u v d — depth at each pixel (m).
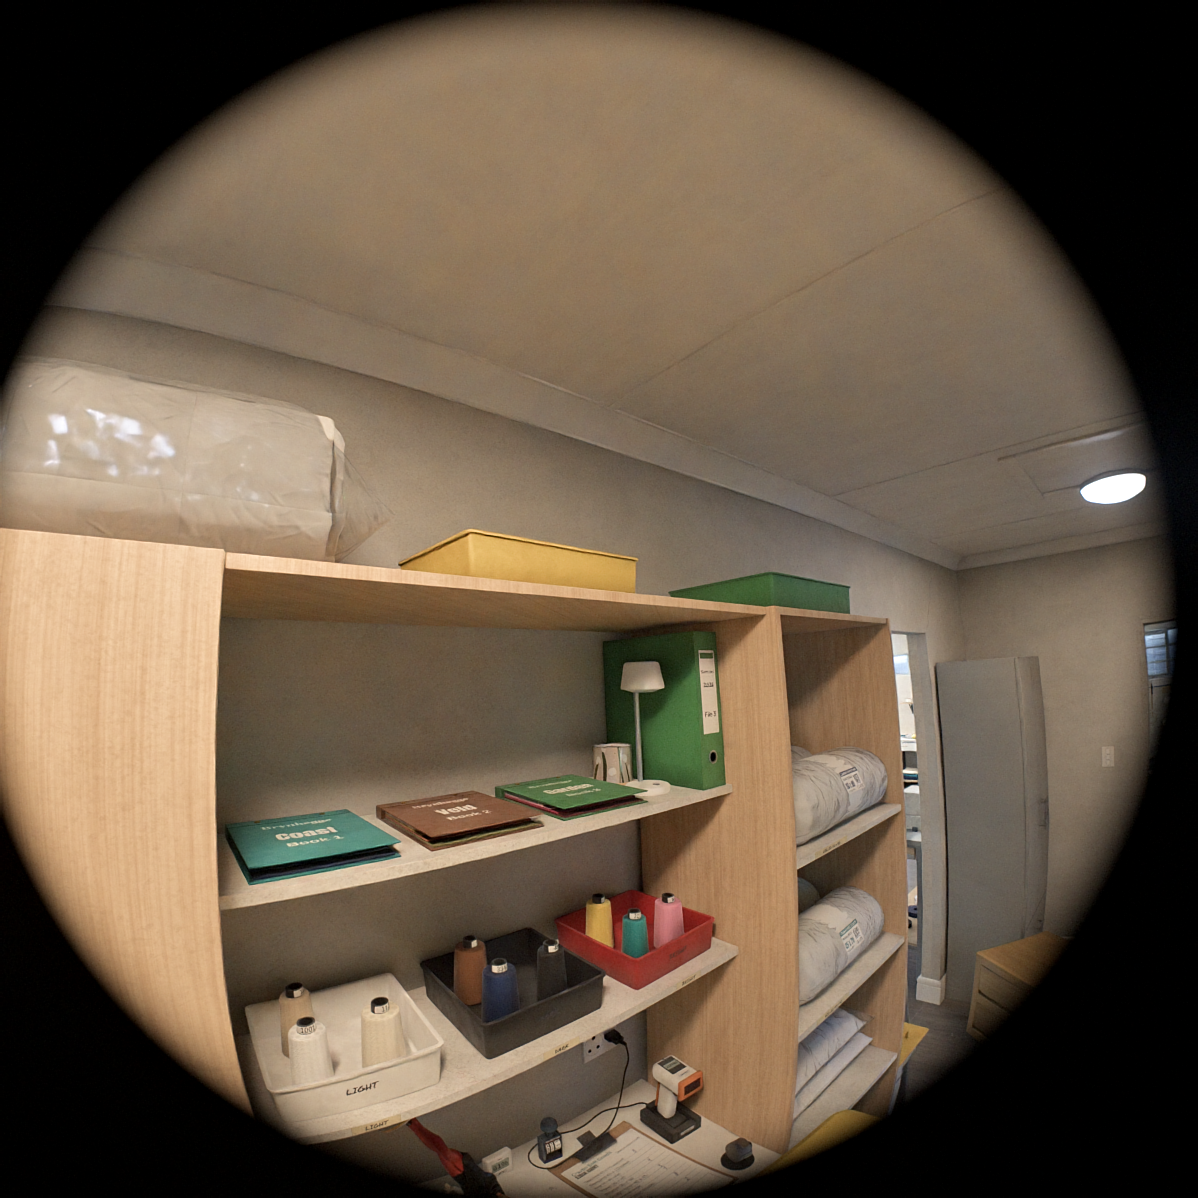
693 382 1.232
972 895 2.502
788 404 1.340
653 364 1.156
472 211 0.732
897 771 1.330
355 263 0.817
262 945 0.771
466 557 0.727
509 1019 0.730
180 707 0.427
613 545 1.381
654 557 1.474
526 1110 0.993
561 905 1.129
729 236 0.791
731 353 1.117
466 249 0.807
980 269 0.817
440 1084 0.648
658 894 1.209
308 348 0.945
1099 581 2.676
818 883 1.470
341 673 0.920
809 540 2.057
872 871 1.351
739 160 0.650
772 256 0.832
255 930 0.769
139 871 0.386
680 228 0.776
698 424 1.446
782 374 1.199
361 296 0.897
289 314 0.897
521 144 0.626
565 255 0.831
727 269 0.866
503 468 1.198
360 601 0.707
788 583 1.191
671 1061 1.045
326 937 0.833
